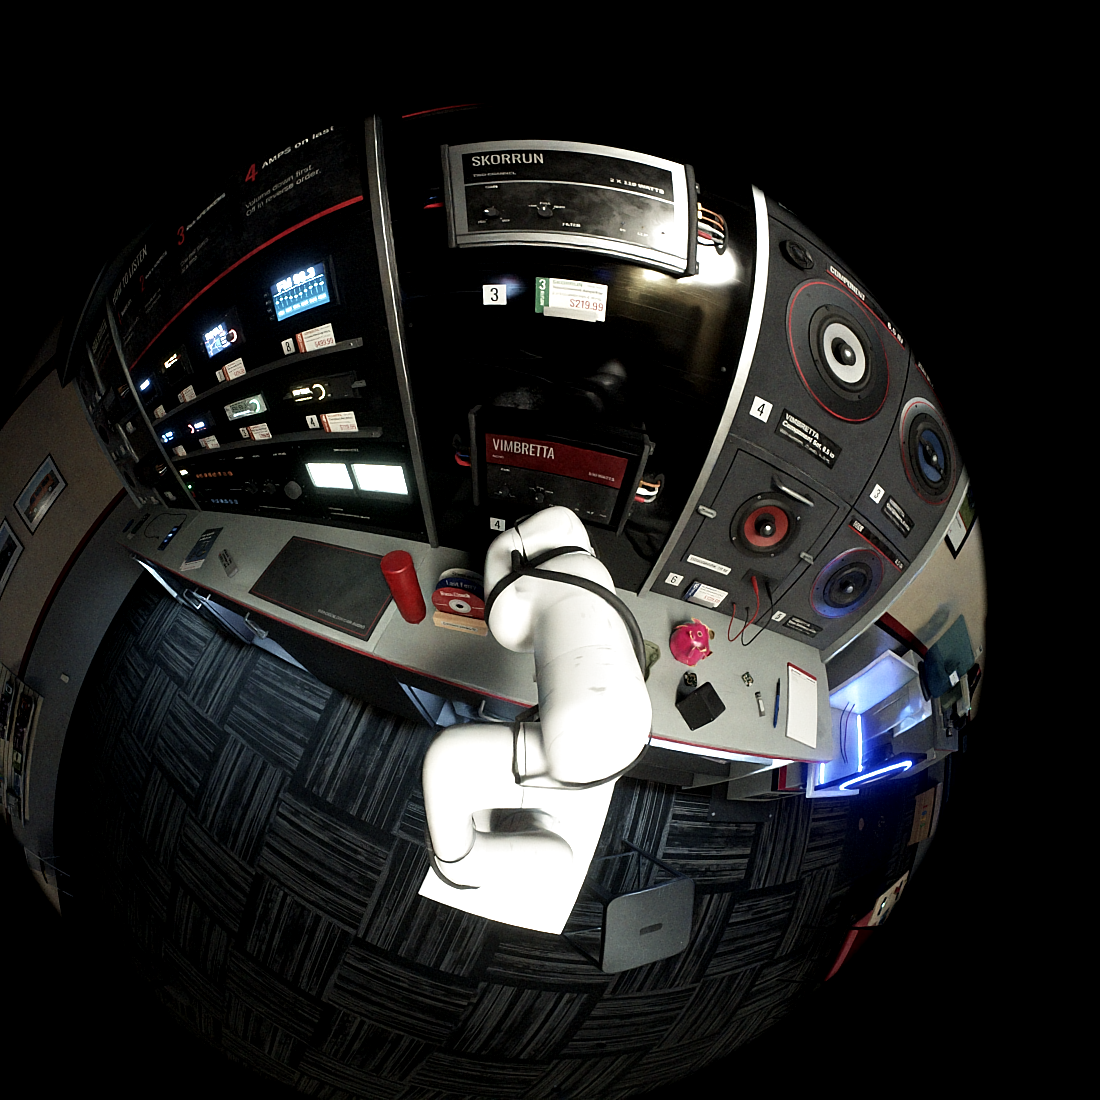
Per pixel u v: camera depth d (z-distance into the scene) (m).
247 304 0.312
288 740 1.409
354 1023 0.487
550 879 0.293
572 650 0.205
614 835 1.106
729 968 0.454
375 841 1.148
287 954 0.726
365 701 1.431
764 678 0.563
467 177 0.098
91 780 1.008
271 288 0.279
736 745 0.493
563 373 0.379
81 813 0.766
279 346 0.416
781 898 0.622
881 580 0.290
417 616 0.630
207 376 0.481
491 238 0.192
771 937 0.466
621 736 0.166
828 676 0.947
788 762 0.571
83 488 1.138
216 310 0.307
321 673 1.266
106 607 1.758
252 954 0.665
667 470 0.444
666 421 0.376
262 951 0.698
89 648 1.551
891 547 0.227
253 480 0.816
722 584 0.580
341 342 0.398
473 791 0.228
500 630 0.288
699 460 0.401
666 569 0.621
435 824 0.252
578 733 0.173
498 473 0.524
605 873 1.009
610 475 0.449
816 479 0.288
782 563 0.456
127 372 0.404
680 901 0.478
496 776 0.227
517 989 0.688
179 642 1.773
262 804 1.208
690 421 0.356
